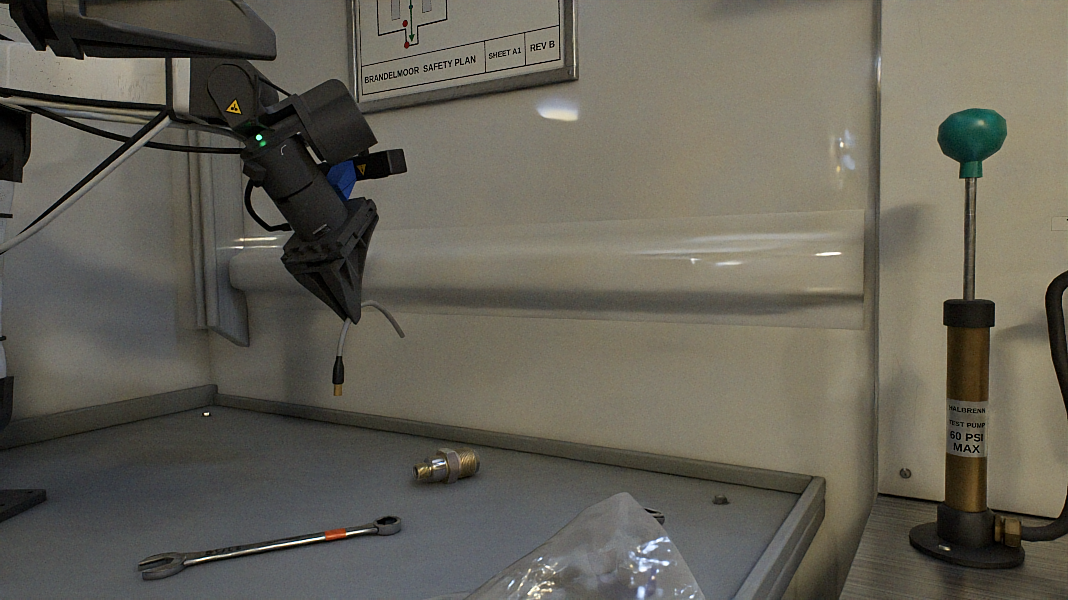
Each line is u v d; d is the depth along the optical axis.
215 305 1.151
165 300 1.206
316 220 0.714
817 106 0.724
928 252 0.664
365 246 0.773
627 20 0.824
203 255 1.161
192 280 1.241
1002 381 0.640
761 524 0.669
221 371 1.261
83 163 1.092
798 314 0.743
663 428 0.833
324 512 0.724
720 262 0.745
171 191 1.212
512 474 0.834
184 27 0.309
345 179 0.766
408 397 1.036
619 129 0.838
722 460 0.798
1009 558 0.539
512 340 0.935
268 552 0.629
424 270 0.953
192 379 1.250
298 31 1.106
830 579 0.746
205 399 1.248
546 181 0.893
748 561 0.591
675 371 0.821
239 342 1.204
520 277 0.875
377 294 1.039
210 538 0.663
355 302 0.772
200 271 1.159
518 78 0.892
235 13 0.319
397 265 0.978
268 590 0.558
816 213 0.729
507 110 0.917
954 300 0.563
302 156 0.689
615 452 0.854
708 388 0.802
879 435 0.696
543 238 0.895
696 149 0.791
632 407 0.852
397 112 1.013
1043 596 0.493
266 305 1.183
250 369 1.219
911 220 0.670
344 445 0.976
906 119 0.666
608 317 0.858
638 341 0.842
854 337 0.719
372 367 1.070
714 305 0.786
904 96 0.666
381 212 1.040
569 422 0.898
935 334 0.665
